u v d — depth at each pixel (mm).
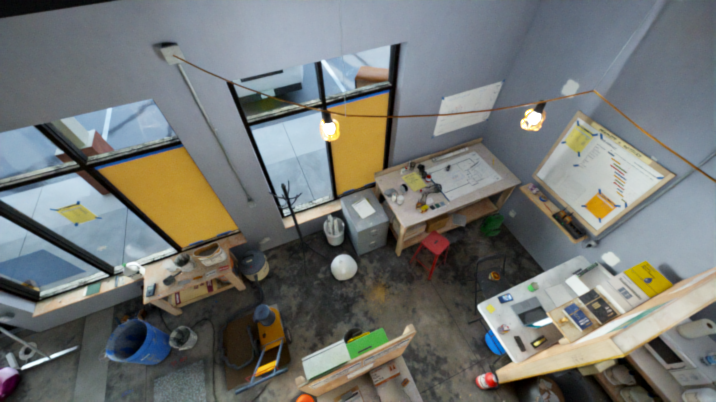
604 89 2676
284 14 2139
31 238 4610
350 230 4196
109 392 3317
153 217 3301
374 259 4257
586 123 2907
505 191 4200
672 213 2498
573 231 3284
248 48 2214
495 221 4209
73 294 3557
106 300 3792
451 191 3852
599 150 2873
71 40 1788
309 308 3845
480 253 4278
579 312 2433
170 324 3760
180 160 2897
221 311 3847
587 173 3058
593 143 2906
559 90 3069
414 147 3945
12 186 2416
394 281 4046
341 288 4002
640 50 2348
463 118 3892
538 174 3644
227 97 2431
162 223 3420
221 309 3863
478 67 3305
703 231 2344
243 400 3243
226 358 3467
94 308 3817
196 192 3274
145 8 1812
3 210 2556
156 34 1930
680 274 2586
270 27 2166
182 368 3449
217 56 2171
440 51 2934
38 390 3344
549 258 3935
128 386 3349
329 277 4103
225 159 2884
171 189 3112
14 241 4583
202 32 2023
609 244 3100
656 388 2543
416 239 4177
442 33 2787
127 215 4846
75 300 3510
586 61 2741
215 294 3989
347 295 3940
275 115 2899
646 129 2478
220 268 3519
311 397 3221
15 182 2416
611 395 3039
